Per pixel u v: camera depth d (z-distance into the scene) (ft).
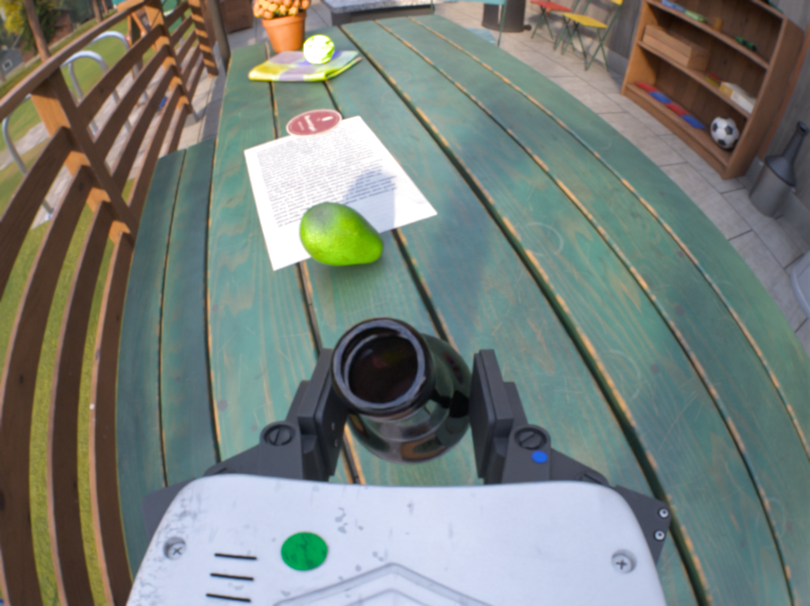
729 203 5.485
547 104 2.220
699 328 1.210
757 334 1.170
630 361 1.153
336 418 0.421
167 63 5.981
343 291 1.357
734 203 5.494
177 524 0.188
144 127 4.565
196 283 2.712
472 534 0.193
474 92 2.296
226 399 1.116
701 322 1.225
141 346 2.382
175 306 2.588
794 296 4.161
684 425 0.998
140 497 1.744
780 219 5.317
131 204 3.942
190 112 7.092
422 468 0.994
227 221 1.605
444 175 1.735
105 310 2.962
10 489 1.116
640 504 0.263
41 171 2.086
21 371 1.591
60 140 2.373
